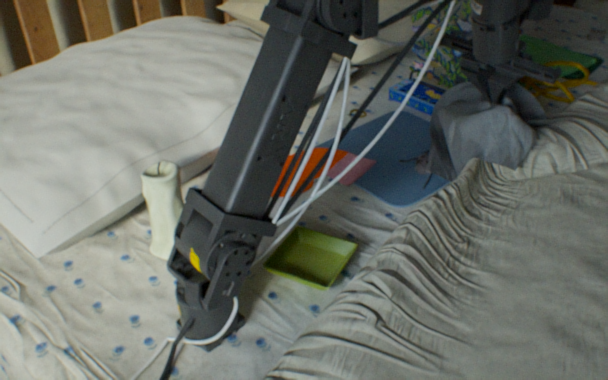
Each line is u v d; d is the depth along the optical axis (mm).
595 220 767
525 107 960
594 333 617
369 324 584
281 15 552
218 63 945
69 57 991
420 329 608
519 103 960
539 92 1074
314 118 595
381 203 841
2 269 745
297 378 565
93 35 1257
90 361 623
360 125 1018
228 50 990
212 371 615
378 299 602
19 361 641
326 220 813
